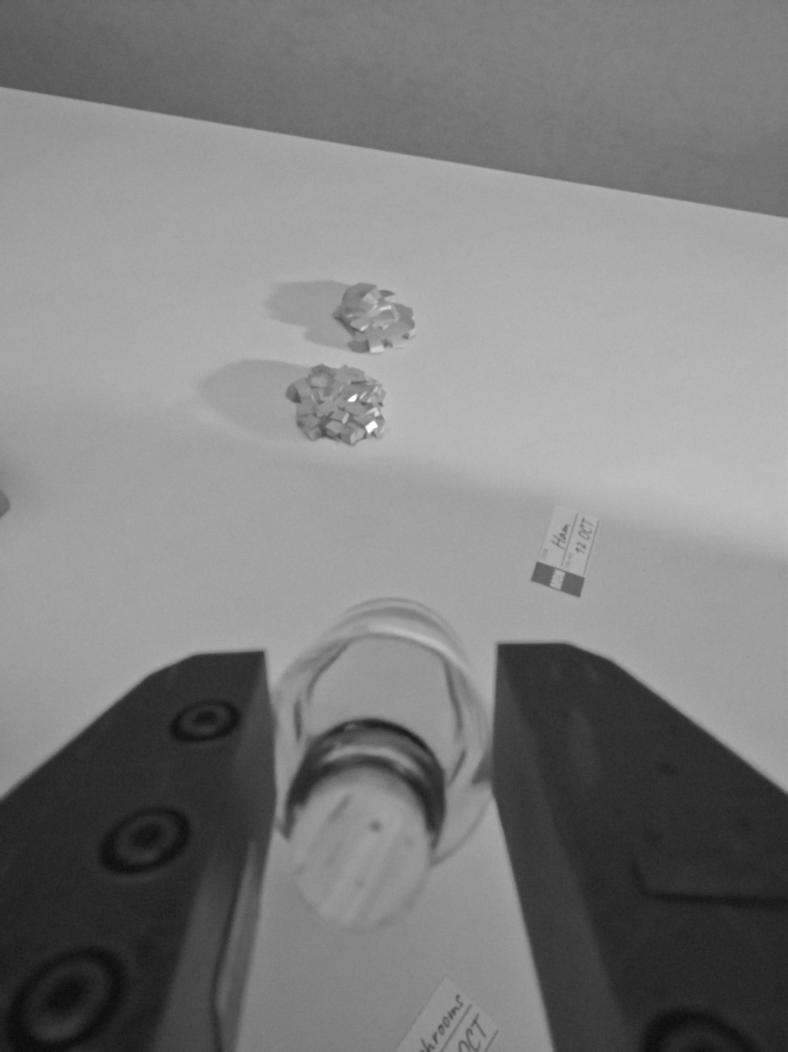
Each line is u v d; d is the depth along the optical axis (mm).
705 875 59
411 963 249
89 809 68
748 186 594
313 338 432
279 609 326
